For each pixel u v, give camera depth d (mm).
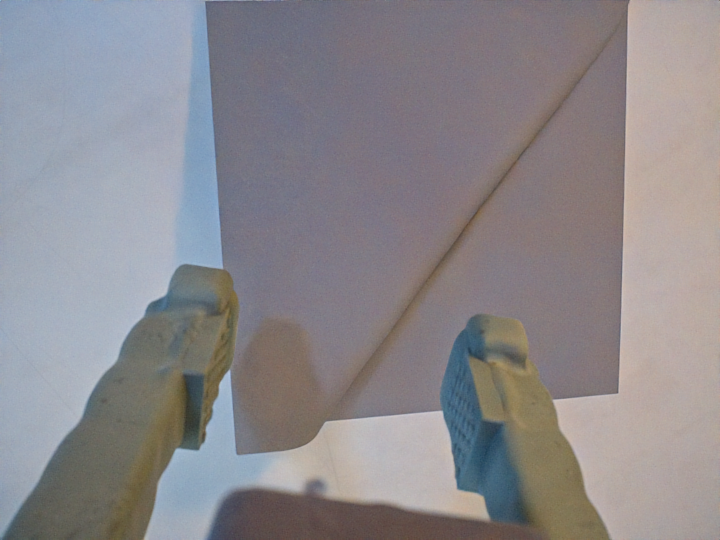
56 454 95
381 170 212
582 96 229
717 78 236
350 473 241
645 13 228
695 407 257
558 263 238
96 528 83
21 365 218
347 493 242
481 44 217
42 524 82
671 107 235
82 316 218
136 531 94
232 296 149
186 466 232
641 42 230
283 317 208
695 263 247
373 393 236
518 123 218
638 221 241
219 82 206
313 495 51
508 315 238
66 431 224
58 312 217
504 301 237
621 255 241
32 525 82
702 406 258
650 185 239
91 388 223
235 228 206
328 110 210
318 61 210
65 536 81
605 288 242
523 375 145
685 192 241
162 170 214
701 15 231
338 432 238
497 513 117
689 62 233
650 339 249
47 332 218
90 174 211
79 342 220
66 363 220
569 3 221
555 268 238
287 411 208
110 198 213
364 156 212
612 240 240
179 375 119
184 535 236
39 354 218
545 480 112
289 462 237
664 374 253
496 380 138
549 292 239
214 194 218
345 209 211
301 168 209
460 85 216
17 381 219
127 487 92
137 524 94
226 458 234
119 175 213
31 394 220
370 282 212
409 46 214
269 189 208
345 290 211
